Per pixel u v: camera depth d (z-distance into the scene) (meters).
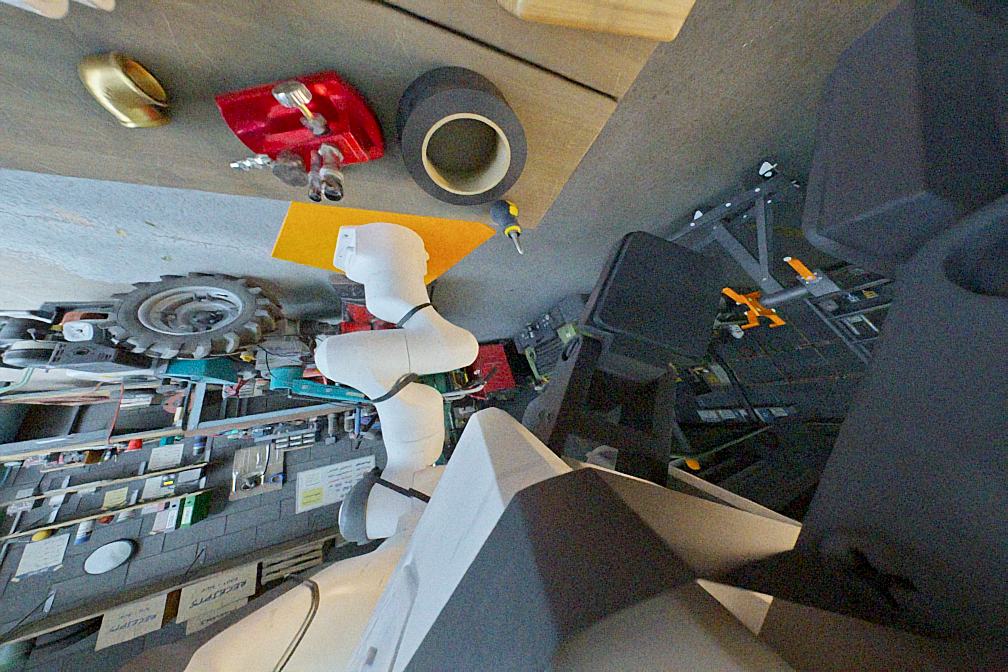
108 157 0.214
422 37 0.181
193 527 2.295
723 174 1.270
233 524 2.380
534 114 0.245
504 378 3.252
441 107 0.192
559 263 1.835
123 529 2.168
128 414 2.516
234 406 2.808
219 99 0.184
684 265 0.067
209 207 0.930
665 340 0.060
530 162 0.294
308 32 0.169
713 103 0.911
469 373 3.709
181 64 0.172
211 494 2.417
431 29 0.179
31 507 1.958
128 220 0.920
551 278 2.050
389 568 0.236
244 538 2.359
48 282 1.123
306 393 1.379
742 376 4.465
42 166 0.212
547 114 0.247
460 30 0.182
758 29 0.727
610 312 0.059
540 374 2.750
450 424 2.950
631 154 1.054
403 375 0.413
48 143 0.198
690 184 1.295
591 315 0.060
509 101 0.230
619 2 0.150
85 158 0.212
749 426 2.332
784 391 3.997
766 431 4.211
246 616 0.153
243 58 0.175
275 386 1.338
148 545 2.168
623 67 0.222
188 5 0.150
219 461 2.516
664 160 1.116
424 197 0.313
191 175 0.240
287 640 0.167
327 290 1.604
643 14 0.157
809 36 0.767
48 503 2.112
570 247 1.656
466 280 1.818
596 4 0.149
